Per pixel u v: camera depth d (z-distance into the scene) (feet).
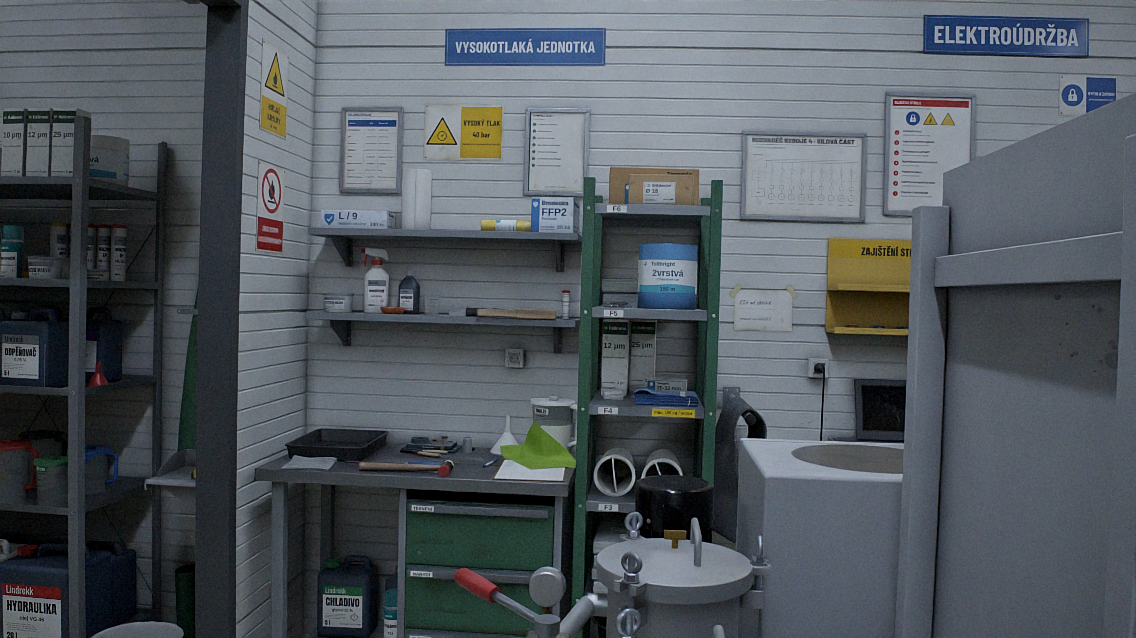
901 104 9.947
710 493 4.877
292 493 10.182
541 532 8.666
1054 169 2.748
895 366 10.012
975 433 3.361
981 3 9.878
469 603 8.734
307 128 10.313
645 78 10.181
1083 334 2.534
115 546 10.275
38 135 9.147
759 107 10.086
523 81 10.295
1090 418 2.475
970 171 3.494
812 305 10.075
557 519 8.652
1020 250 2.835
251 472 9.075
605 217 9.990
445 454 9.825
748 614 4.564
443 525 8.741
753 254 10.123
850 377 10.055
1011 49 9.847
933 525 3.729
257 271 9.098
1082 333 2.540
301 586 10.507
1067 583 2.566
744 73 10.093
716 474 8.968
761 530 4.202
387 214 9.919
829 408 10.078
